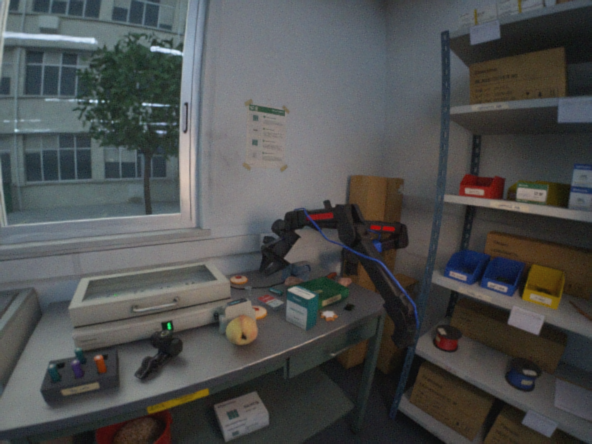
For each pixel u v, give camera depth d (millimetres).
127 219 914
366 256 677
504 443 714
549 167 855
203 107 935
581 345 752
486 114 749
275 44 1047
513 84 678
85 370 429
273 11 1002
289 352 633
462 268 1027
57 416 333
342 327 743
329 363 1587
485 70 750
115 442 646
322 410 1024
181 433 850
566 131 724
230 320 692
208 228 1047
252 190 1133
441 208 895
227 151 1031
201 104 957
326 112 1289
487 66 740
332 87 1281
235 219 1111
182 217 1044
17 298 588
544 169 873
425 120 1341
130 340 584
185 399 507
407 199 1482
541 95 611
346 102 1357
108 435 652
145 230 955
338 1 1192
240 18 928
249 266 1195
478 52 808
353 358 1531
